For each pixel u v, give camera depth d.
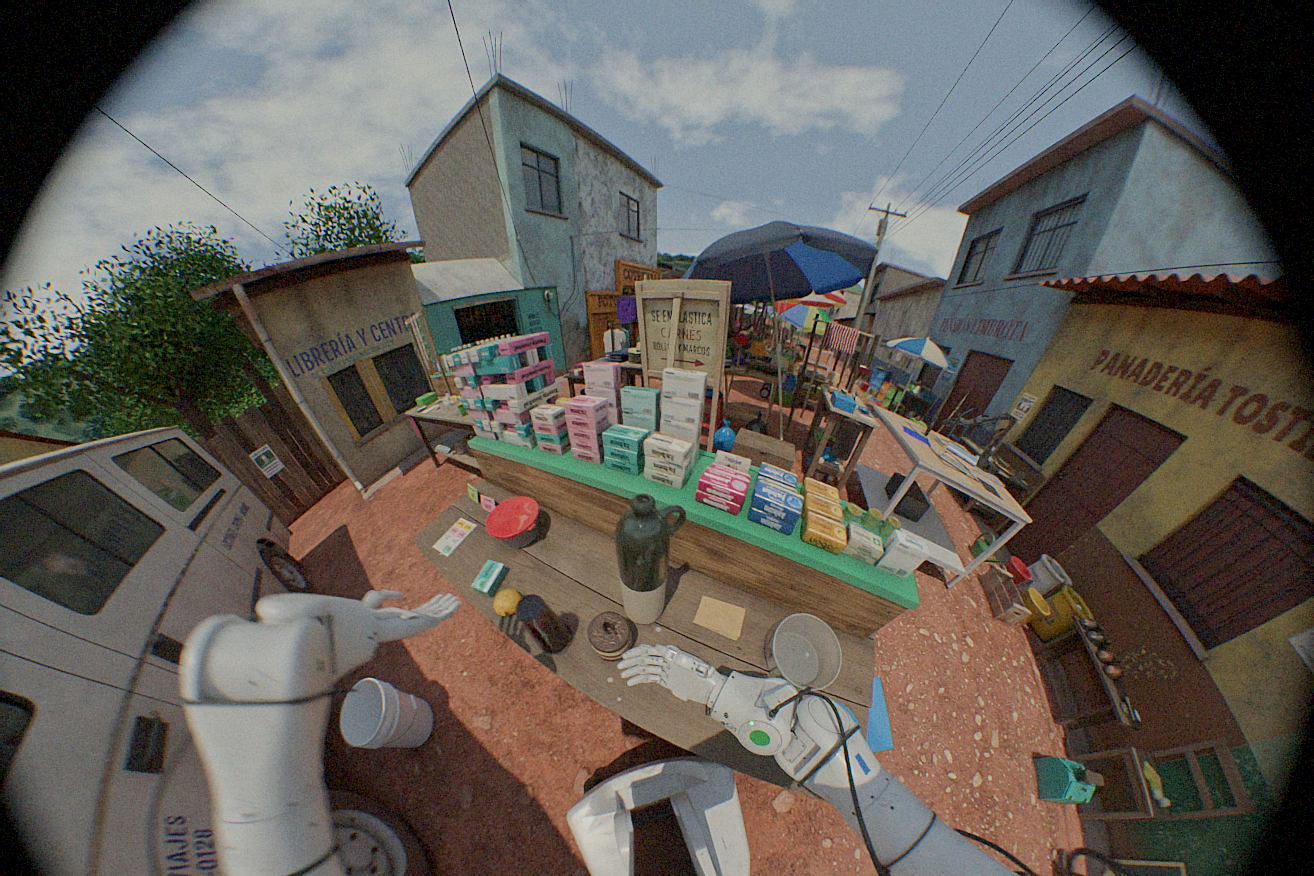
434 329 2.421
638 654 0.382
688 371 0.476
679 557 0.645
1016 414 1.395
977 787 0.444
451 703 0.976
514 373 0.551
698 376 0.462
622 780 0.615
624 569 0.415
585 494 0.663
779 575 0.510
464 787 0.714
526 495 0.838
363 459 2.298
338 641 0.157
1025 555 1.251
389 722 0.641
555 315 4.129
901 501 1.500
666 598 0.602
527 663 1.170
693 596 0.603
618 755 0.892
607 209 3.493
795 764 0.232
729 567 0.576
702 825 0.479
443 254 3.029
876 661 1.063
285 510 1.894
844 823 0.573
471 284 2.561
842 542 0.411
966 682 0.828
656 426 0.605
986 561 1.333
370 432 2.286
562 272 3.647
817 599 0.494
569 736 0.942
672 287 1.279
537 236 2.787
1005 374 1.516
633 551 0.369
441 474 2.447
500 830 0.619
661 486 0.577
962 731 0.661
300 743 0.070
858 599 0.429
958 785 0.496
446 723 0.904
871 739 0.522
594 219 3.444
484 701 1.010
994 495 0.812
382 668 1.031
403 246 1.271
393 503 2.137
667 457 0.525
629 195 3.631
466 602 1.392
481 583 0.588
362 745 0.522
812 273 1.569
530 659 1.183
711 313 1.323
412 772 0.705
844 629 0.504
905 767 0.657
